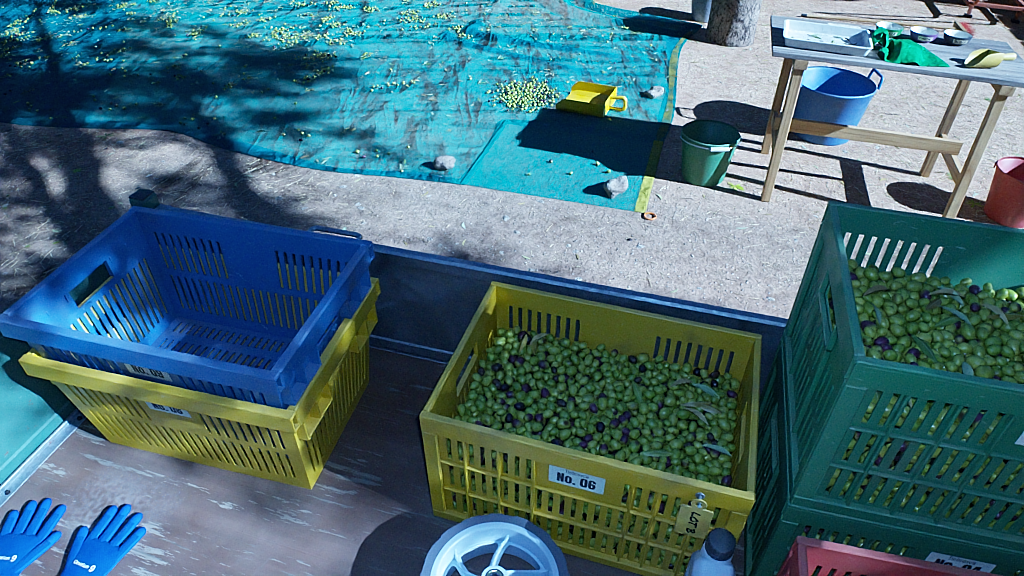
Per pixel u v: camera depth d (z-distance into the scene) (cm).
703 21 543.9
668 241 301.3
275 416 108.1
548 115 402.9
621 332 128.7
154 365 107.5
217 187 339.1
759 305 266.9
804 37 298.8
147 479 130.6
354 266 124.1
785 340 116.1
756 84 443.5
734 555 118.4
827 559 89.1
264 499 127.4
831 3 594.1
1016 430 75.5
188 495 127.9
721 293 272.7
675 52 487.0
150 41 514.1
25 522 121.3
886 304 97.0
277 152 366.5
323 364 117.3
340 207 323.9
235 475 131.6
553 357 128.9
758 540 113.2
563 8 573.2
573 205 324.9
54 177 348.6
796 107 374.8
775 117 328.9
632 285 276.8
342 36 516.2
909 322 93.0
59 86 445.7
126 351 107.1
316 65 468.7
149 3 596.0
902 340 91.1
